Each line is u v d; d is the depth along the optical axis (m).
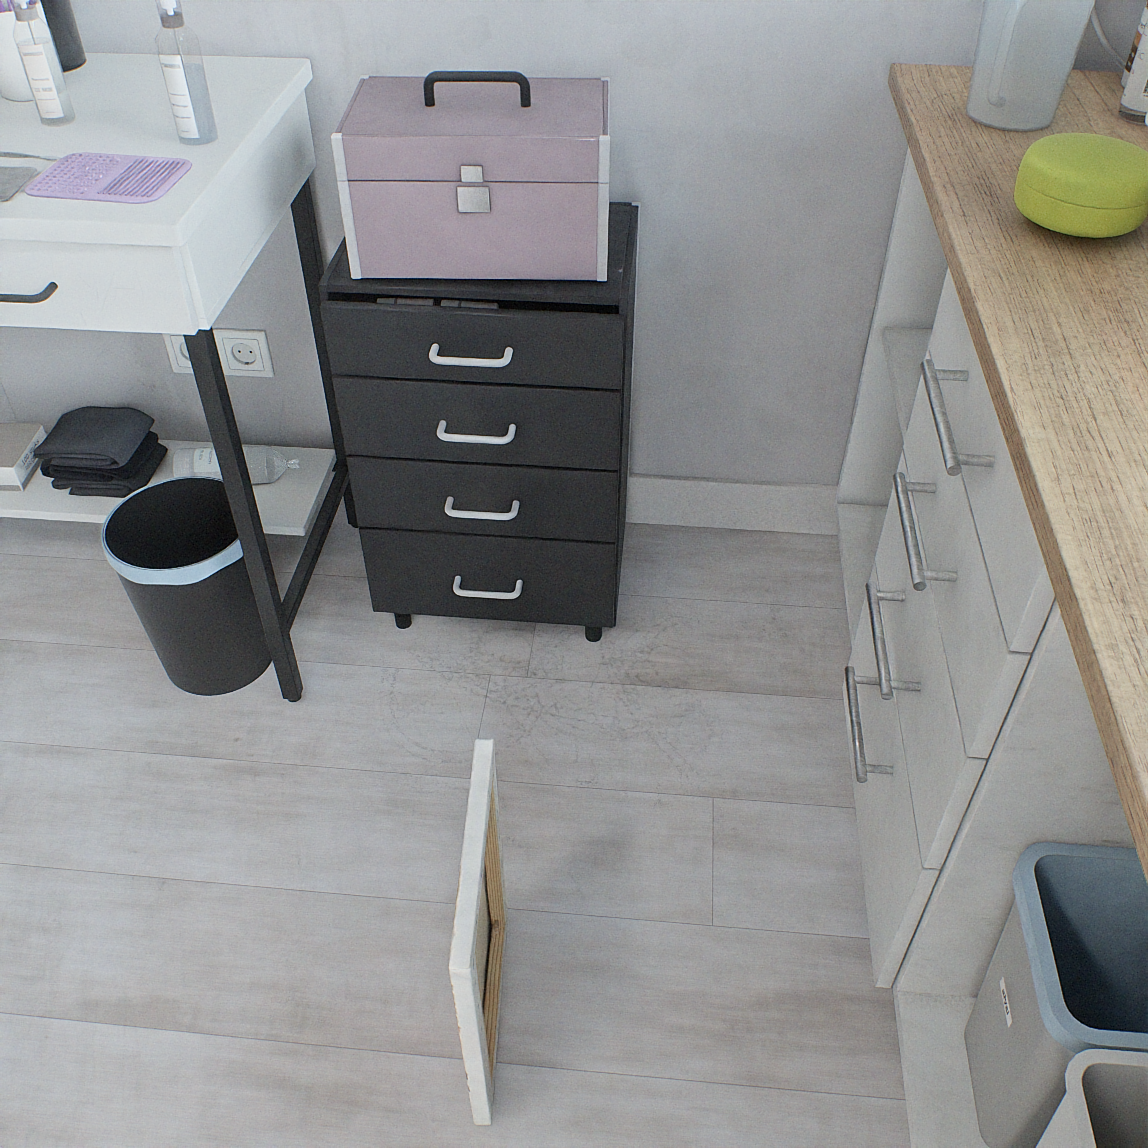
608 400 1.361
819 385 1.703
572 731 1.577
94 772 1.522
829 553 1.856
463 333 1.315
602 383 1.345
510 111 1.244
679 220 1.542
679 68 1.402
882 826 1.215
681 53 1.389
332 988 1.294
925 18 1.334
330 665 1.669
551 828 1.458
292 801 1.488
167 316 1.157
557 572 1.569
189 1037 1.250
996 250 0.978
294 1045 1.244
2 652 1.687
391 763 1.535
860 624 1.416
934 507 1.080
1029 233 1.003
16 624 1.731
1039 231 1.006
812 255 1.559
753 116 1.434
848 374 1.685
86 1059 1.231
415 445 1.437
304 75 1.401
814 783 1.511
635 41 1.384
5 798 1.489
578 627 1.728
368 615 1.747
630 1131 1.177
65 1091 1.205
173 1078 1.216
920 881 1.052
